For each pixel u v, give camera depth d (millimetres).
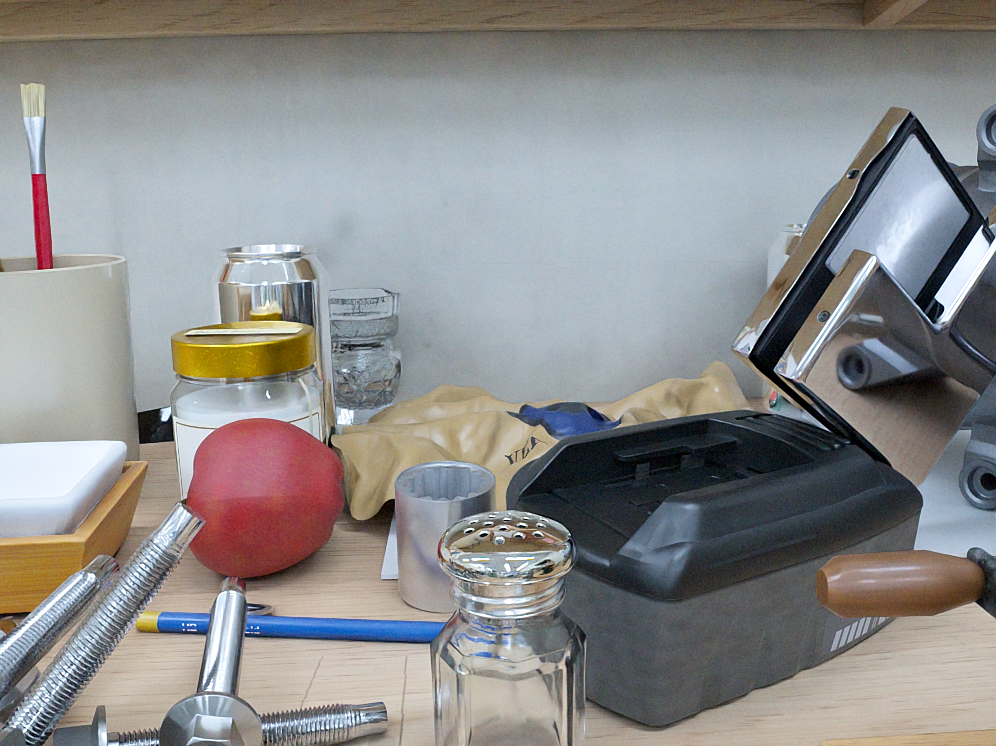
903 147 339
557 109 651
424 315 677
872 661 325
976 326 362
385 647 342
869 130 663
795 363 322
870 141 341
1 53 626
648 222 670
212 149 646
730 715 295
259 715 274
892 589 203
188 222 656
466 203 661
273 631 347
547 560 241
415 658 334
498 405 559
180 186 650
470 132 651
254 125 644
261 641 347
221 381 528
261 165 650
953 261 377
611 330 685
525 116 651
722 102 654
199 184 651
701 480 348
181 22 611
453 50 639
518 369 688
